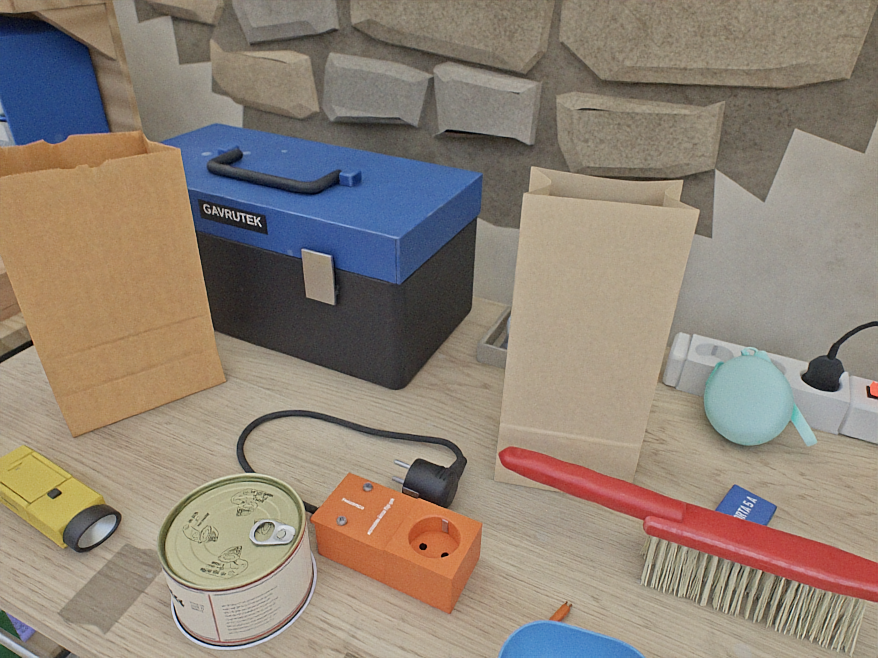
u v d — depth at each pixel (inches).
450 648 18.15
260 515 18.86
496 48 31.60
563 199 17.81
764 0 26.19
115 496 22.45
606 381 20.38
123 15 40.71
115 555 20.45
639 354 19.68
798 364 27.25
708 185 30.98
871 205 28.08
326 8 34.92
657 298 18.68
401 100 35.33
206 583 16.93
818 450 25.29
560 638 16.83
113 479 23.10
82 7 32.03
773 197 29.65
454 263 29.15
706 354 28.81
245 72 39.01
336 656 17.88
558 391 20.92
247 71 38.92
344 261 25.20
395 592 19.58
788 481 23.86
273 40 37.60
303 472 23.60
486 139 34.92
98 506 20.86
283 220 25.55
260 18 36.79
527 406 21.45
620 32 29.02
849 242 29.16
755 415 24.20
